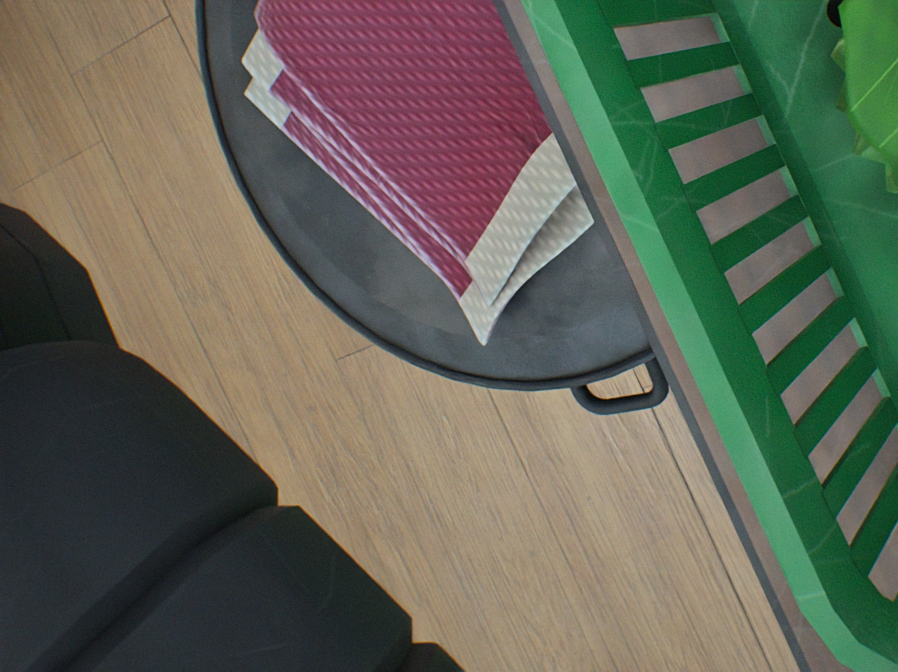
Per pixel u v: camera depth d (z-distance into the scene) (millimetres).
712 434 351
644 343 686
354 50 690
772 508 285
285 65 709
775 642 1221
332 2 687
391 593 1405
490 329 684
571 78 281
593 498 1268
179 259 1419
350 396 1365
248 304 1394
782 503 283
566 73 281
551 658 1334
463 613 1369
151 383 68
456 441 1321
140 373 68
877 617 286
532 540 1310
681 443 1213
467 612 1367
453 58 666
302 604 61
